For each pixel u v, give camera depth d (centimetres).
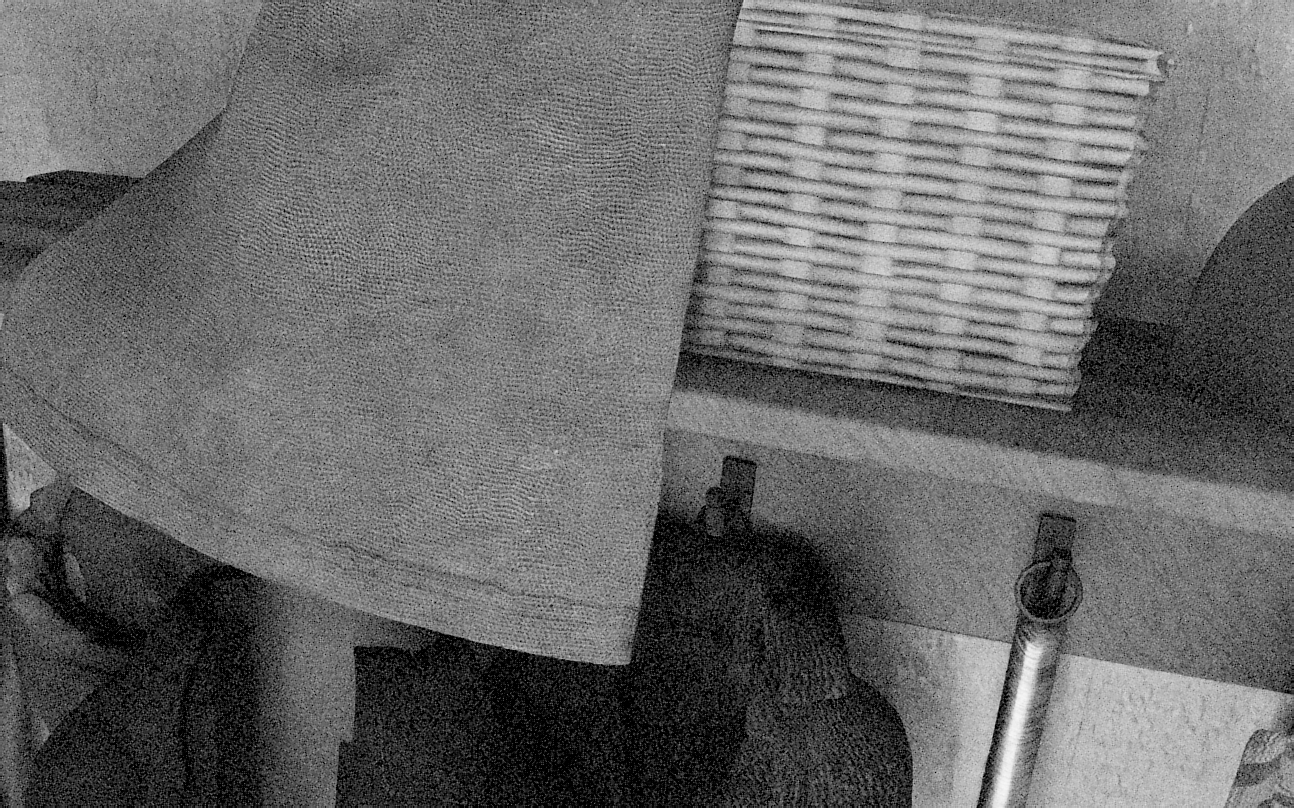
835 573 73.5
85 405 51.2
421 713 60.9
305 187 46.7
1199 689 71.8
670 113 44.9
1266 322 50.0
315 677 69.9
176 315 50.1
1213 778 72.9
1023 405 48.8
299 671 69.9
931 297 47.6
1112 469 43.0
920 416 45.5
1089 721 74.0
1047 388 47.9
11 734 84.0
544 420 46.9
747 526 70.7
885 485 71.5
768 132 46.6
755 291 49.2
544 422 46.9
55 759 66.0
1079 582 67.1
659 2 45.2
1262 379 50.2
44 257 52.3
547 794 63.9
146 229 53.3
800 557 73.8
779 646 65.6
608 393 46.1
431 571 49.3
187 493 50.6
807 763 69.0
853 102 45.6
